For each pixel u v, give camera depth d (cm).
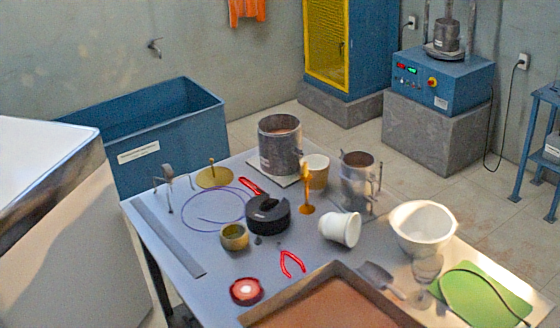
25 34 270.5
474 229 269.1
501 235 263.0
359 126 374.0
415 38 355.6
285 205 159.2
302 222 161.6
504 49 293.8
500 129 320.1
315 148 199.3
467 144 309.4
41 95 293.1
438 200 293.4
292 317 126.6
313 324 124.2
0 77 272.1
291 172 182.2
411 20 346.0
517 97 298.9
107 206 190.3
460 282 134.1
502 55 296.9
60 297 169.6
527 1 266.2
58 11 276.6
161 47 328.6
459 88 283.8
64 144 173.7
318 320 125.1
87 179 176.7
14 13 261.0
